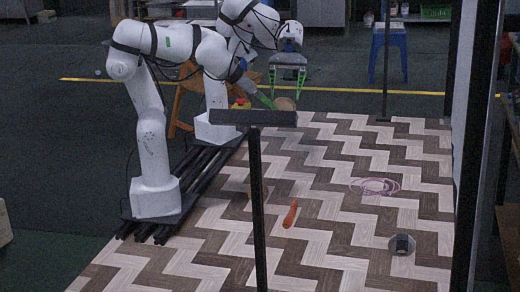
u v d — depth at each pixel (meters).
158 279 1.470
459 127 1.786
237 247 1.584
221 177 1.969
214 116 1.127
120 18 8.108
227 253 1.560
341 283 1.422
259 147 1.149
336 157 2.070
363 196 1.806
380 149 2.114
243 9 1.888
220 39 1.585
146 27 1.514
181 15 7.971
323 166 2.009
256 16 1.870
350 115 2.432
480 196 1.036
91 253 3.061
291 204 1.750
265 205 1.784
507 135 2.817
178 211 1.695
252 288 1.420
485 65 0.929
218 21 1.969
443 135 2.201
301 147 2.162
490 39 0.911
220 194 1.861
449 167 1.958
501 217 2.865
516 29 5.155
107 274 1.500
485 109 0.955
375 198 1.792
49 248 3.123
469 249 1.063
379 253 1.528
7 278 2.895
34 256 3.061
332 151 2.117
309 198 1.811
